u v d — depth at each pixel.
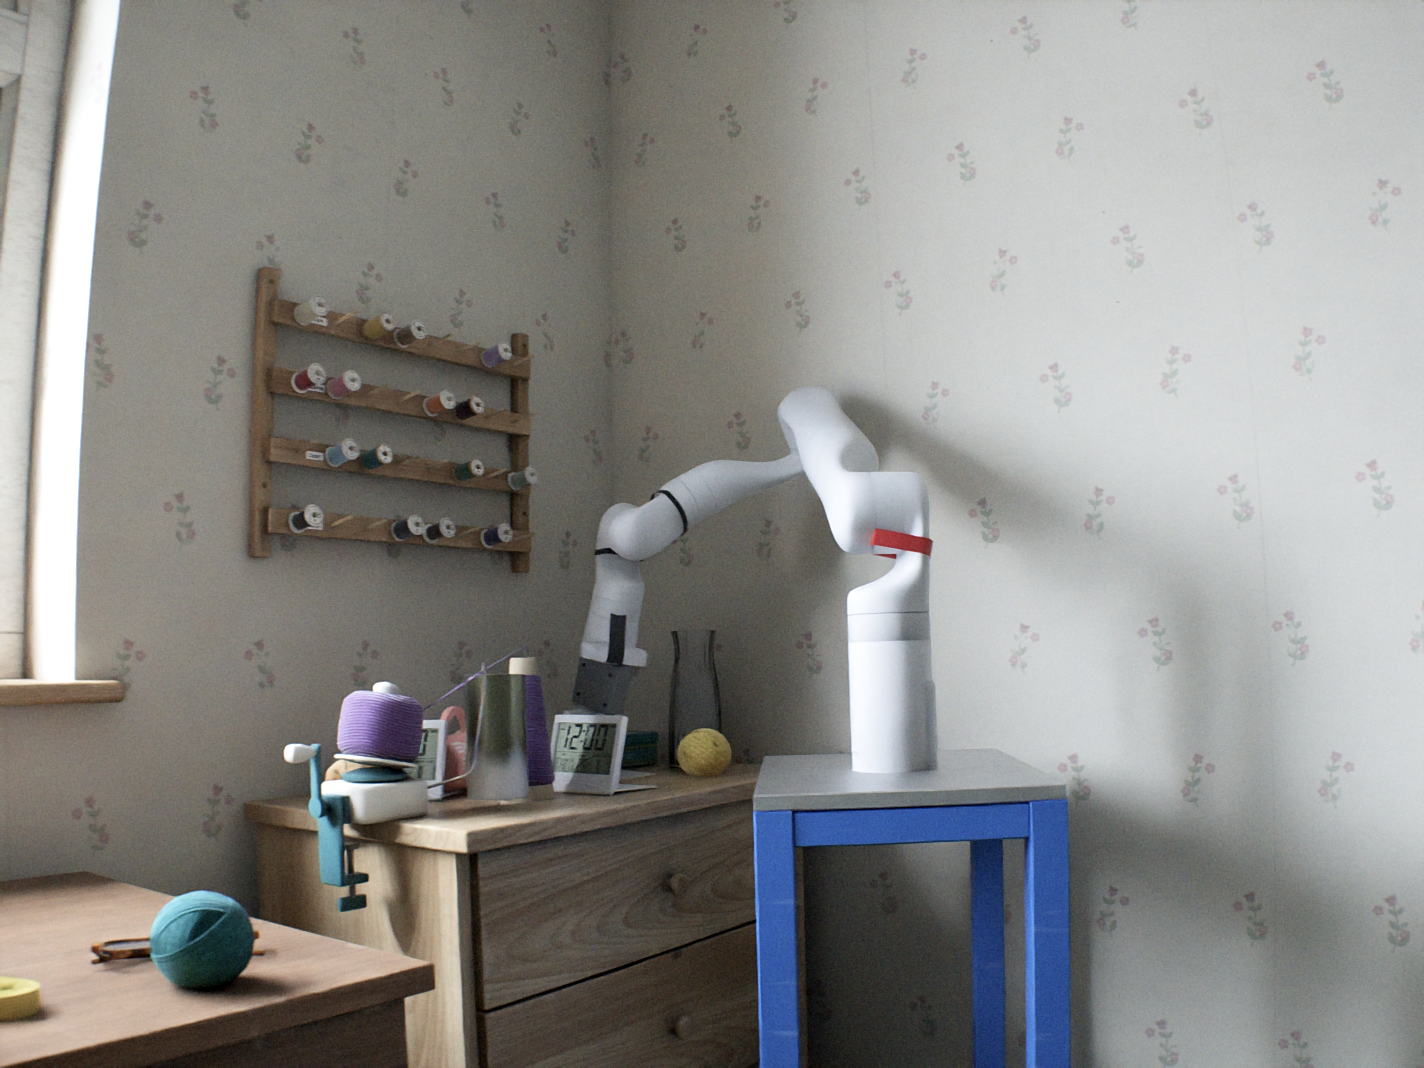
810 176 1.865
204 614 1.386
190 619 1.370
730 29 1.977
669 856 1.457
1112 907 1.520
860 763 1.299
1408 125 1.361
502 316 1.857
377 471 1.589
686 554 1.953
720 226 1.959
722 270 1.951
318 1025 0.799
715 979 1.513
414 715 1.261
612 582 1.635
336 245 1.593
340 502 1.573
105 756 1.260
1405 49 1.365
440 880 1.197
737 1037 1.541
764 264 1.904
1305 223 1.433
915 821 1.114
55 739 1.212
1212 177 1.505
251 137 1.480
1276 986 1.389
